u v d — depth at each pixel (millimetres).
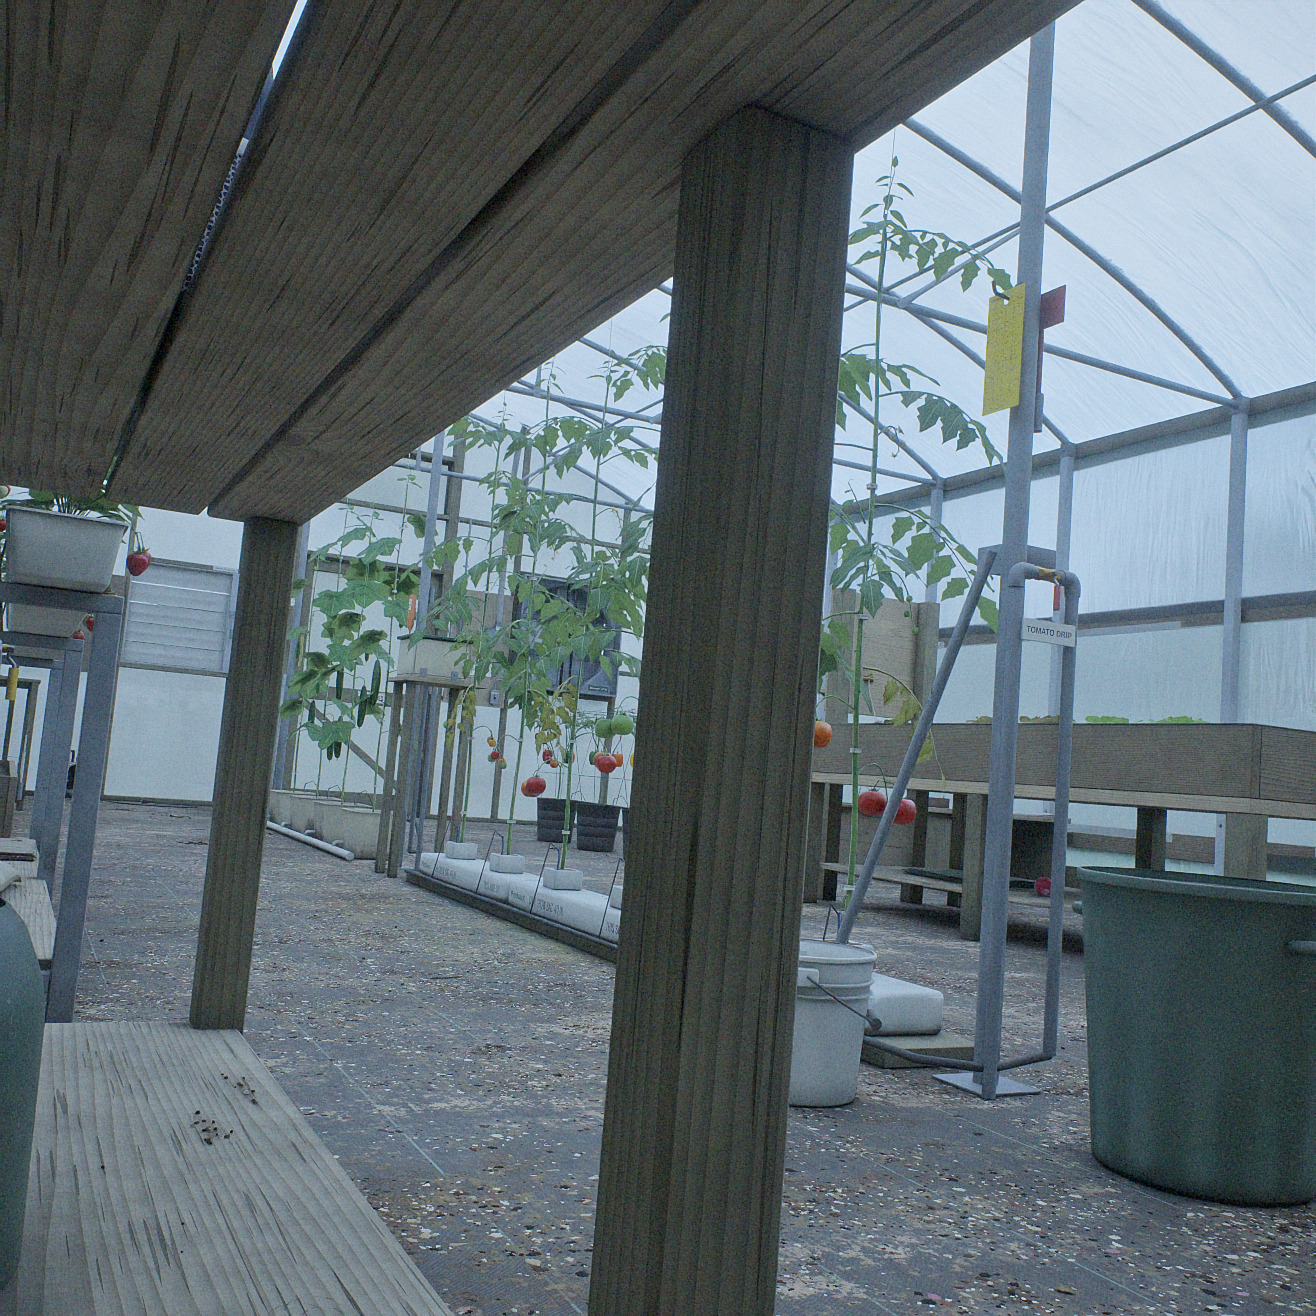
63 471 1203
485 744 11113
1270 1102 1724
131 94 483
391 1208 1454
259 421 957
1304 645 6210
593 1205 1519
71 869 2013
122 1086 1070
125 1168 869
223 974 1316
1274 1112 1724
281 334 750
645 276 619
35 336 793
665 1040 423
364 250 615
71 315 747
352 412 910
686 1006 422
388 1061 2149
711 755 431
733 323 444
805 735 449
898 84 434
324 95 472
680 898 426
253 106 489
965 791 4871
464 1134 1765
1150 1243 1545
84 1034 1241
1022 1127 2053
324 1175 888
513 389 7385
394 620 10772
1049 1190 1726
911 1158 1825
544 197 542
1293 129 5042
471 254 609
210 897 1315
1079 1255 1483
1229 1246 1558
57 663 4190
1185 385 6464
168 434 1022
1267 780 3798
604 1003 2851
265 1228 782
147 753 9846
